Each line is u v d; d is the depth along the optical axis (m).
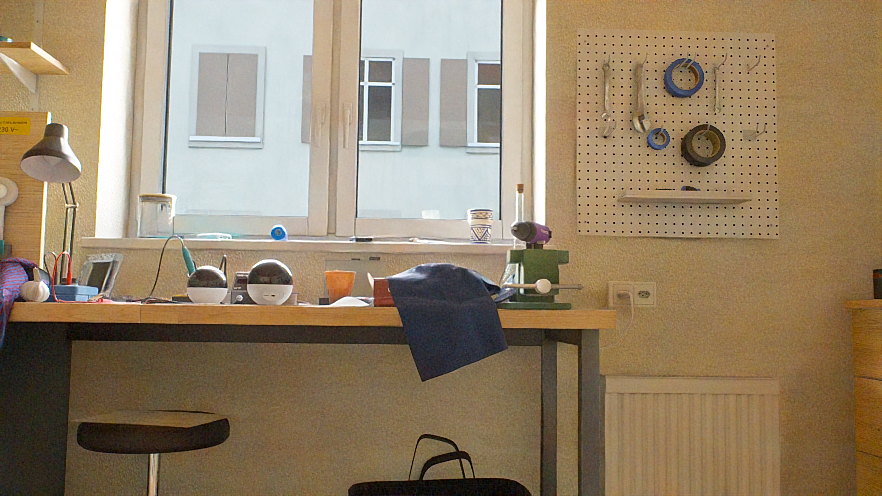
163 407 2.269
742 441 2.223
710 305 2.350
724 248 2.366
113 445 1.678
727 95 2.381
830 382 2.345
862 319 2.155
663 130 2.336
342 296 2.049
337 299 2.047
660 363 2.331
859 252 2.380
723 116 2.376
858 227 2.386
